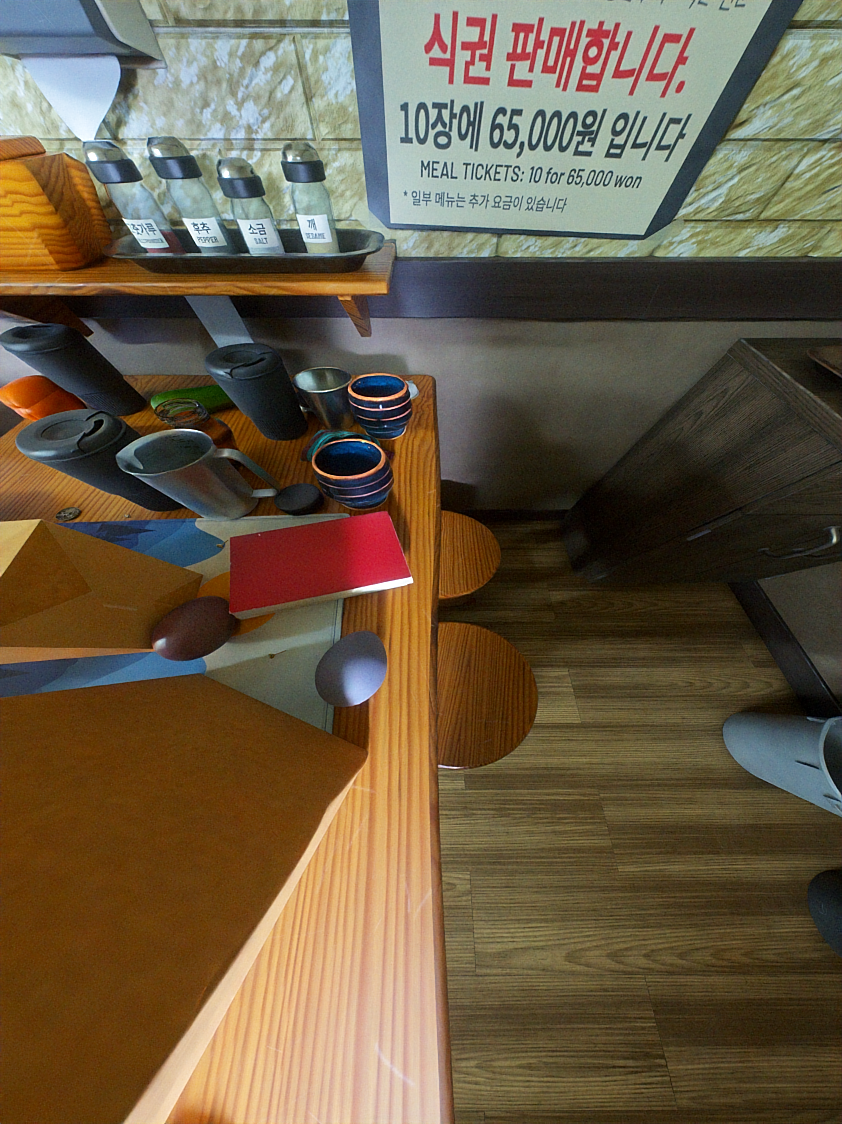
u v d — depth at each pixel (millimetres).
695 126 317
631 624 998
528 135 322
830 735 749
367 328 462
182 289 319
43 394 439
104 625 220
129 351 553
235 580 294
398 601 317
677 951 620
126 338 530
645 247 413
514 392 642
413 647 291
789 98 302
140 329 516
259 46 276
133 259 308
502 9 259
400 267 421
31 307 423
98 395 455
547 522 1233
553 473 930
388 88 295
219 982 76
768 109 308
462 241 407
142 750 150
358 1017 175
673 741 819
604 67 285
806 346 493
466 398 656
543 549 1161
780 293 452
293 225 395
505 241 407
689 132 320
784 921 642
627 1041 561
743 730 779
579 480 968
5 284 315
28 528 187
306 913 197
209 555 345
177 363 576
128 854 99
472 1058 551
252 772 163
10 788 108
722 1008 581
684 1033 566
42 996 64
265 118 313
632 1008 581
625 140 325
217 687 256
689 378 610
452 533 698
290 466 431
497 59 281
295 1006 177
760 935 632
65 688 268
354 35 270
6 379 609
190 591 309
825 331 521
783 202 372
